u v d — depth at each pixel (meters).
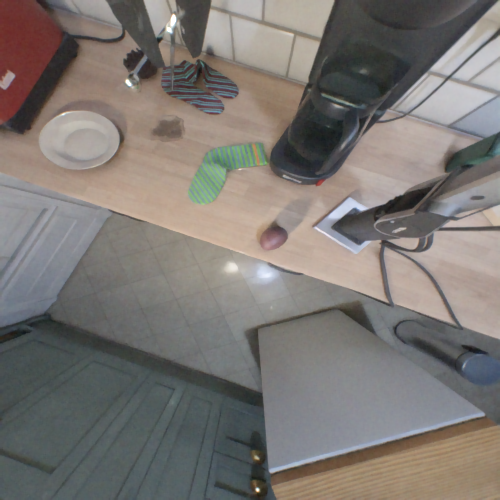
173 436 0.752
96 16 0.358
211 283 1.221
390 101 0.230
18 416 0.660
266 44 0.309
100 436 0.676
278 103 0.353
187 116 0.353
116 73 0.359
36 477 0.537
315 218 0.339
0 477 0.516
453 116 0.324
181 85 0.349
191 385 1.023
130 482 0.588
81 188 0.344
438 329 1.195
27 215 0.856
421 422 0.457
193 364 1.189
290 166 0.306
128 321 1.208
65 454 0.605
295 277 1.221
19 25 0.282
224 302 1.213
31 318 1.147
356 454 0.436
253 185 0.343
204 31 0.169
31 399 0.719
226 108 0.353
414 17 0.107
